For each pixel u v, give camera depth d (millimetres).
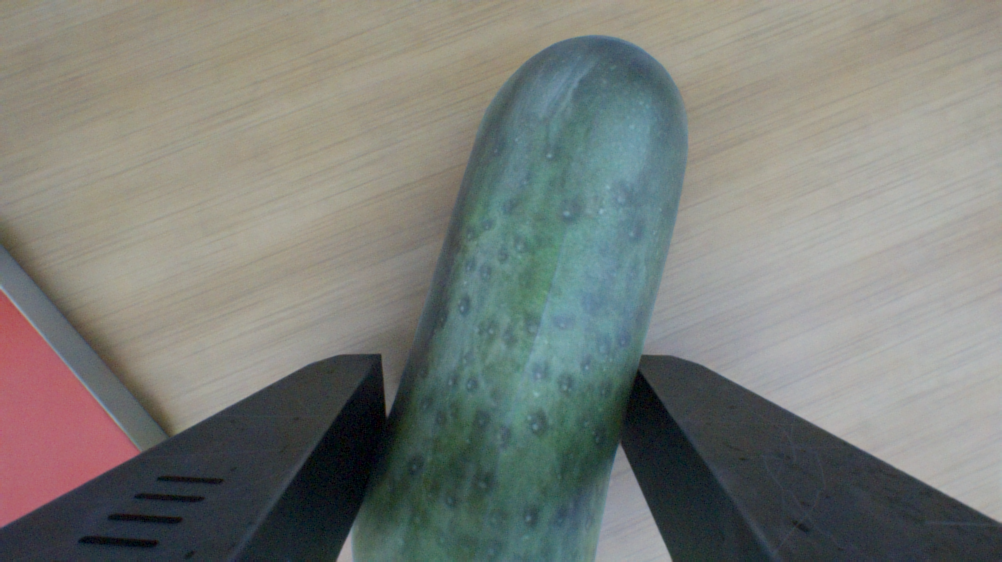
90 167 129
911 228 129
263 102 132
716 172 130
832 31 135
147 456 62
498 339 75
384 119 131
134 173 129
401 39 134
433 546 70
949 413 123
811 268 127
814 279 127
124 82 132
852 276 127
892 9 136
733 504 52
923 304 126
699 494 62
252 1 135
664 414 75
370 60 133
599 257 78
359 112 131
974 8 136
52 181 129
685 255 127
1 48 133
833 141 131
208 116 131
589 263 77
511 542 70
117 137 130
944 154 131
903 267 127
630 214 80
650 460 82
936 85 133
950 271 127
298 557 58
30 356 113
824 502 52
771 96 133
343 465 75
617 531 120
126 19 134
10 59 133
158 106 131
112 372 123
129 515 50
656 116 80
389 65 133
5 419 111
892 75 133
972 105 133
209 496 54
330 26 134
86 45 133
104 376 119
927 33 135
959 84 133
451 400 77
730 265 127
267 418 71
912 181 130
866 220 129
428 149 130
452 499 72
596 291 77
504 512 71
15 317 114
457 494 72
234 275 126
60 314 124
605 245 78
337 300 126
